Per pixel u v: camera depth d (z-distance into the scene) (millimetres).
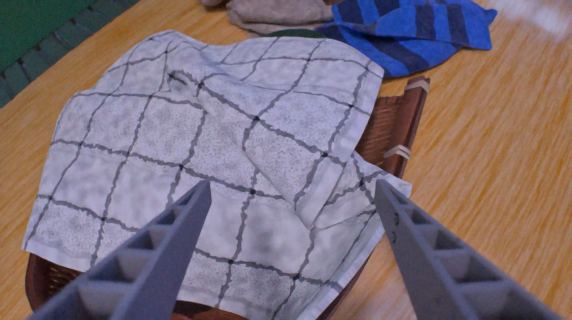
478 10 342
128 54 303
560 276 206
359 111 214
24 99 416
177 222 102
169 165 201
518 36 337
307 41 284
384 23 319
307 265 197
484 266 77
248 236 200
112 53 431
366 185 181
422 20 318
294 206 192
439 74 322
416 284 88
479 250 228
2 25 440
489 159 265
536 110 282
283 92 227
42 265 188
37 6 467
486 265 76
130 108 229
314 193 183
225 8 442
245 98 207
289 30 320
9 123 394
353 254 157
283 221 204
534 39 331
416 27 316
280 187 194
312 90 229
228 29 413
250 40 316
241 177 213
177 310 226
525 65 313
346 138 196
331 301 143
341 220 188
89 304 73
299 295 188
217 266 198
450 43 323
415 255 90
